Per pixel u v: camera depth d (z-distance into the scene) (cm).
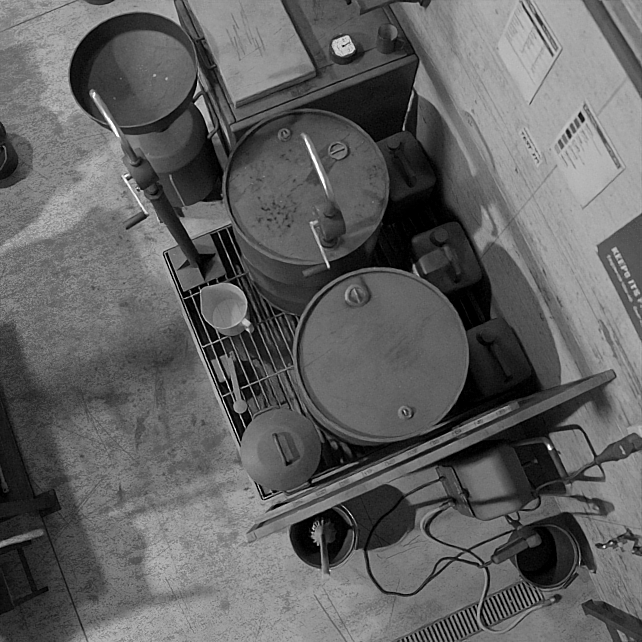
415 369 225.5
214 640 317.0
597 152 174.9
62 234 358.5
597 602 318.0
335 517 327.7
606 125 166.8
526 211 232.4
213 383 311.7
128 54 269.9
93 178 364.7
